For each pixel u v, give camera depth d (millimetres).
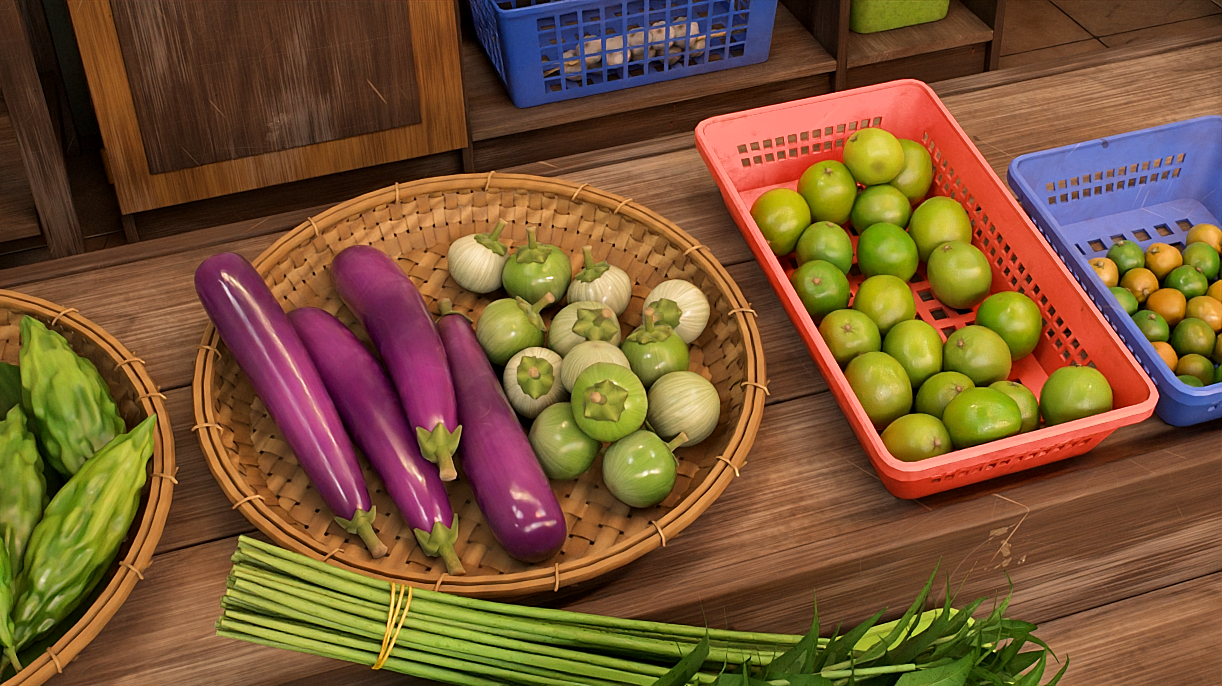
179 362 1134
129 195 2615
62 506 977
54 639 970
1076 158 1213
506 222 1162
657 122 2906
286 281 1164
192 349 1142
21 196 2472
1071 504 1028
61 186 2385
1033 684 735
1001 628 750
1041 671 733
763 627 1002
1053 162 1208
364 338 1149
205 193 2656
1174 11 3253
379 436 1033
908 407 1075
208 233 1221
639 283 1191
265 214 2762
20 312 1122
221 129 2595
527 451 1022
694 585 976
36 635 959
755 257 1208
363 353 1076
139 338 1149
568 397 1087
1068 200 1230
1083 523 1044
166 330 1155
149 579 1007
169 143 2581
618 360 1063
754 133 1241
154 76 2508
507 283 1148
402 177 2805
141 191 2617
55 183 2379
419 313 1084
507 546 996
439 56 2647
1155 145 1230
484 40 2943
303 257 1174
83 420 1032
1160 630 1080
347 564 967
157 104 2536
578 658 901
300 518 1037
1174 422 1097
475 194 1217
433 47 2634
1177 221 1248
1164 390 1055
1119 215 1250
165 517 991
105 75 2485
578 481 1062
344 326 1100
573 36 3032
